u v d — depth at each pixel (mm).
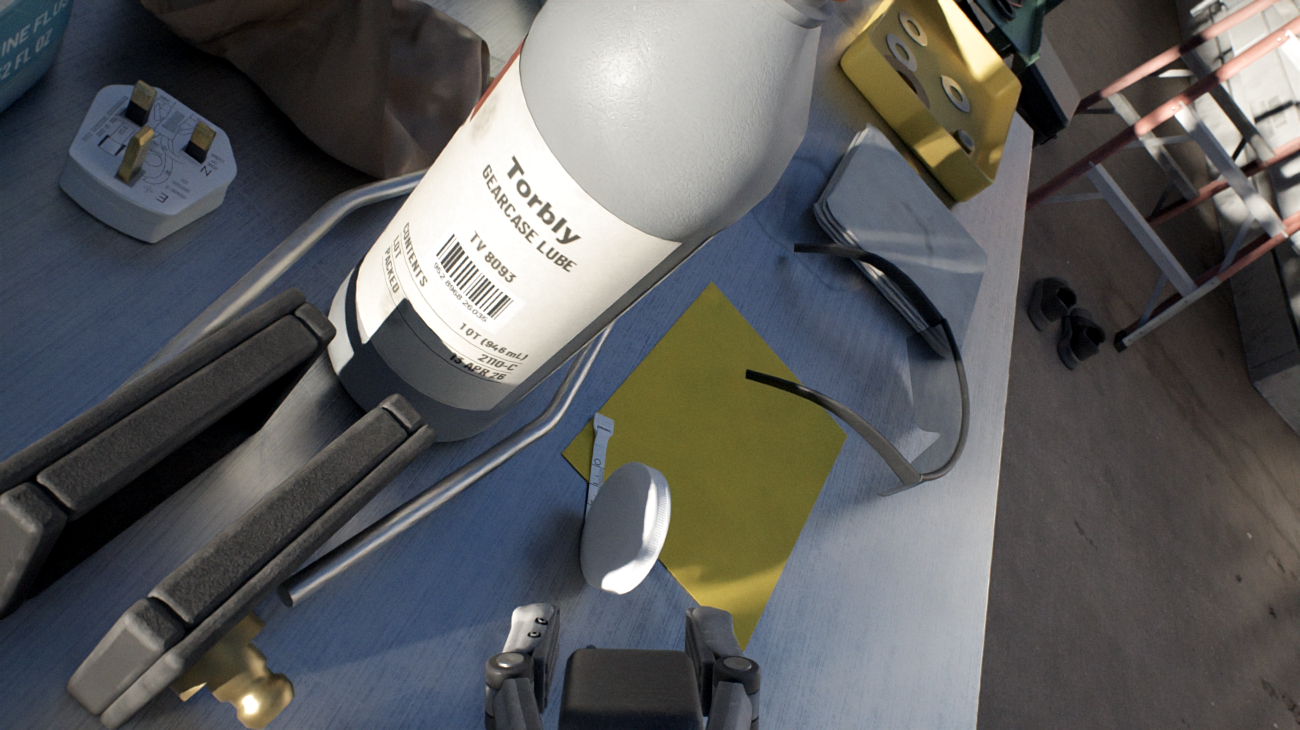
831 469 527
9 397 285
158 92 342
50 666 262
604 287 281
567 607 374
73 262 316
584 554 380
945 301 678
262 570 235
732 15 226
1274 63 4696
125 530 288
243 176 372
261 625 256
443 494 316
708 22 226
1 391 285
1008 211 884
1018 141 995
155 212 321
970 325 723
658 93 229
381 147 374
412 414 282
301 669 302
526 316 292
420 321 310
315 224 334
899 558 529
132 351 314
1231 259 3011
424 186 302
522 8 543
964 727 496
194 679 242
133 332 317
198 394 245
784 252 603
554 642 247
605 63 231
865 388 589
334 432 346
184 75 377
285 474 327
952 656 518
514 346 306
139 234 330
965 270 724
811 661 447
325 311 367
